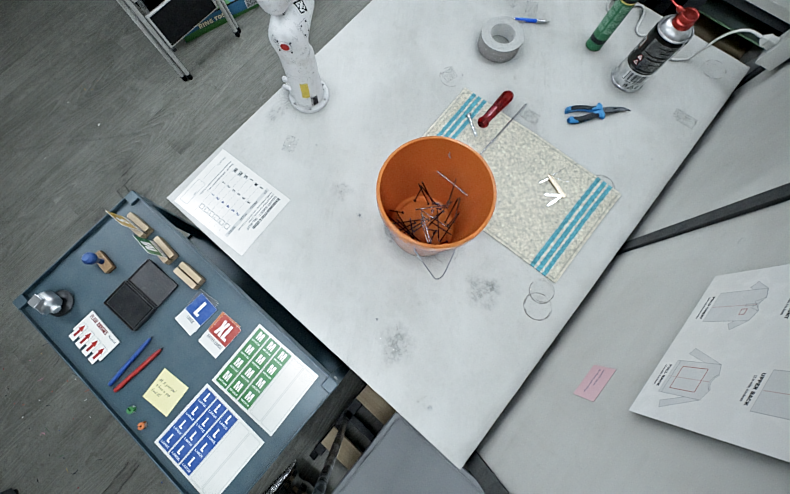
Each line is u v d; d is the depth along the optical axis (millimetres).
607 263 1011
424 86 1162
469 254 1026
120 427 1639
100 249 928
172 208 1891
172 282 900
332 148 1116
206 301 888
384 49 1199
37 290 906
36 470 1604
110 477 1591
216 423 821
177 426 821
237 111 2023
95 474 1595
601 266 1010
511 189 1066
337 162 1104
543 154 1091
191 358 858
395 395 940
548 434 721
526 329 973
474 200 884
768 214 629
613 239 1027
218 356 858
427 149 850
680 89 1139
